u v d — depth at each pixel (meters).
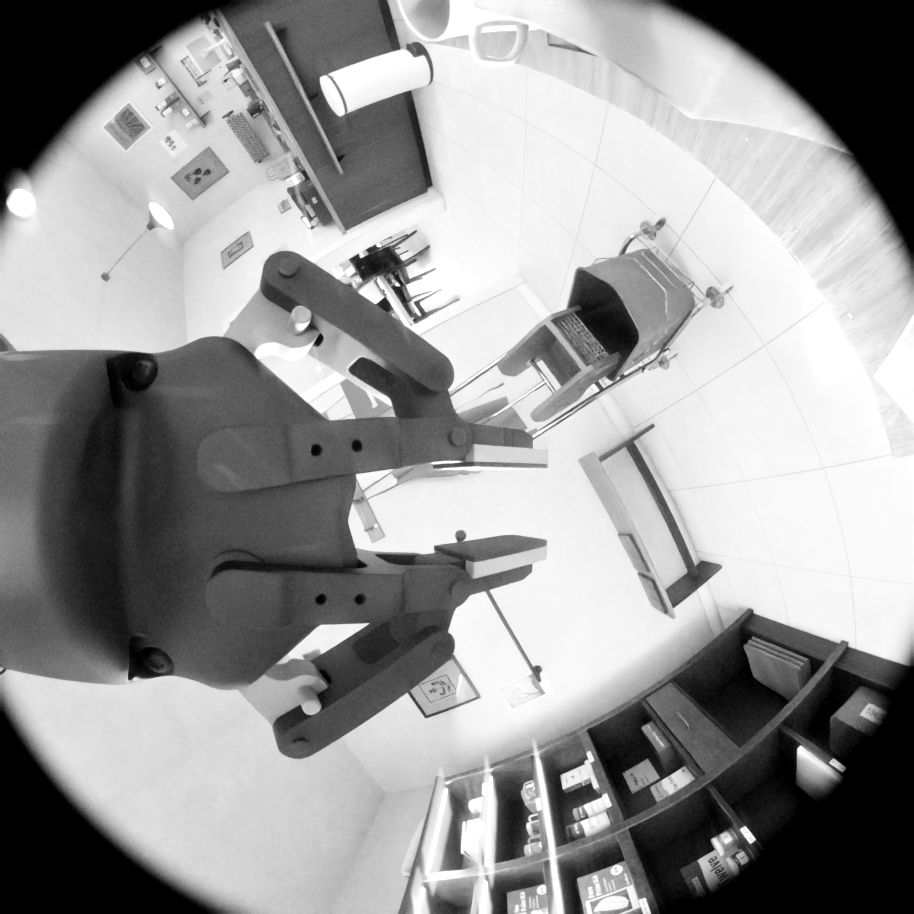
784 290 0.492
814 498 0.646
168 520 0.050
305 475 0.063
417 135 1.710
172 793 0.551
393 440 0.075
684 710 0.926
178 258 2.591
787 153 0.055
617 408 1.814
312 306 0.069
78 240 1.061
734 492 1.102
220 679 0.052
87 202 1.085
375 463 0.072
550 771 1.179
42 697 0.327
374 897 0.609
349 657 0.083
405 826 1.201
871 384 0.079
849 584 0.499
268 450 0.056
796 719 0.475
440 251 3.365
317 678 0.071
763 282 0.548
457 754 1.627
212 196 2.467
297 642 0.065
